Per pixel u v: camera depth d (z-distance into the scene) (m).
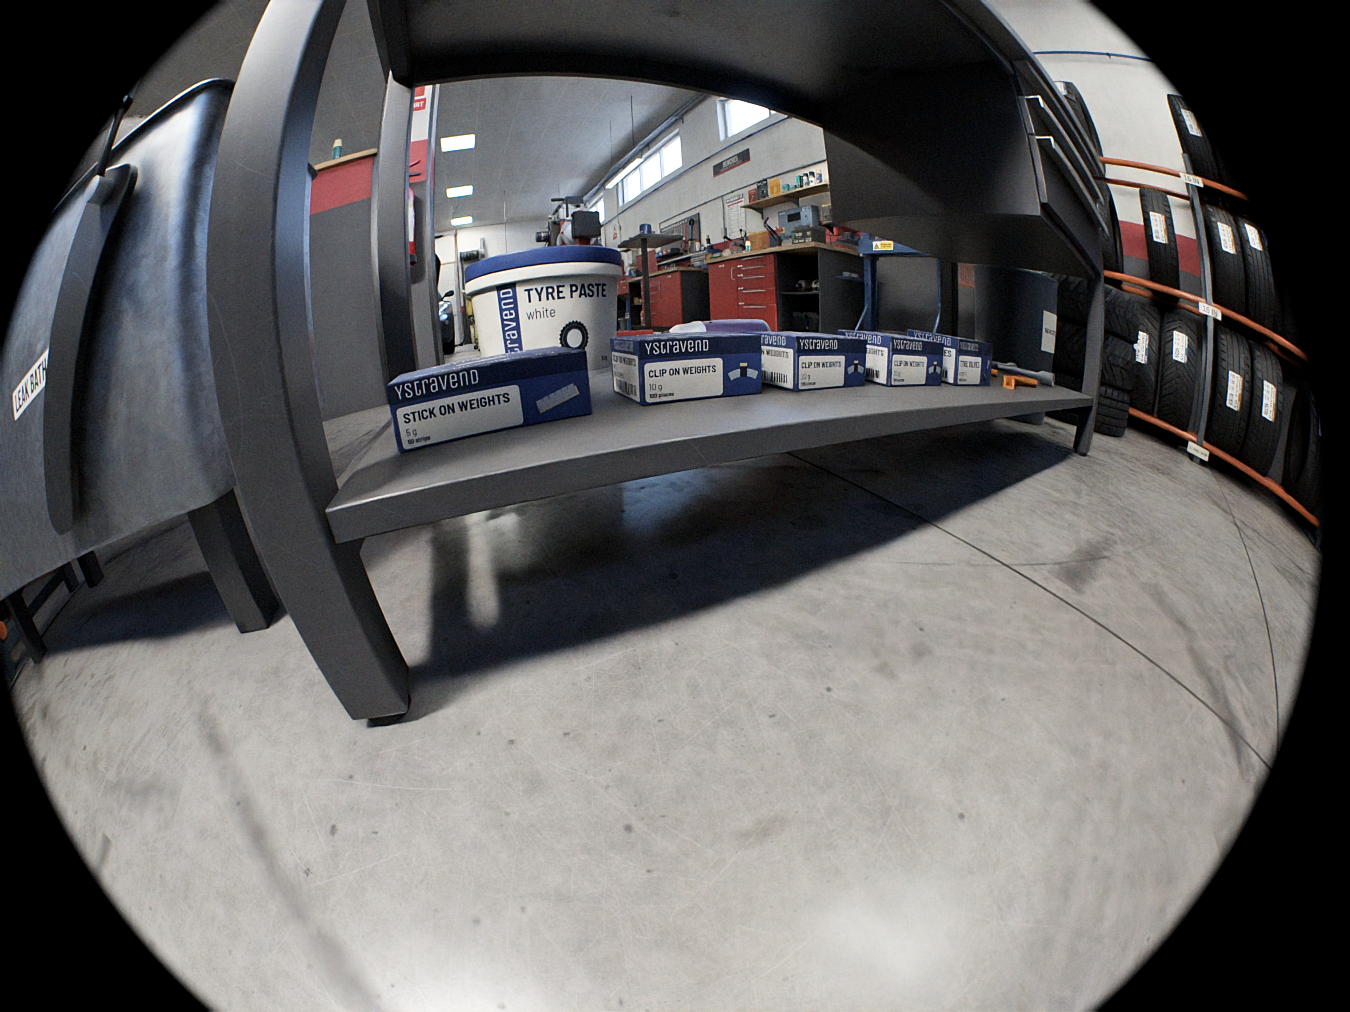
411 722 0.259
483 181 7.208
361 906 0.120
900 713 0.248
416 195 1.371
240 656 0.287
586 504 0.598
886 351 0.435
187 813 0.111
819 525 0.510
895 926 0.114
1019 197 0.383
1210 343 0.509
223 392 0.138
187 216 0.139
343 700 0.228
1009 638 0.287
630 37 0.431
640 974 0.113
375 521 0.206
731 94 0.603
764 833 0.187
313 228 1.258
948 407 0.363
